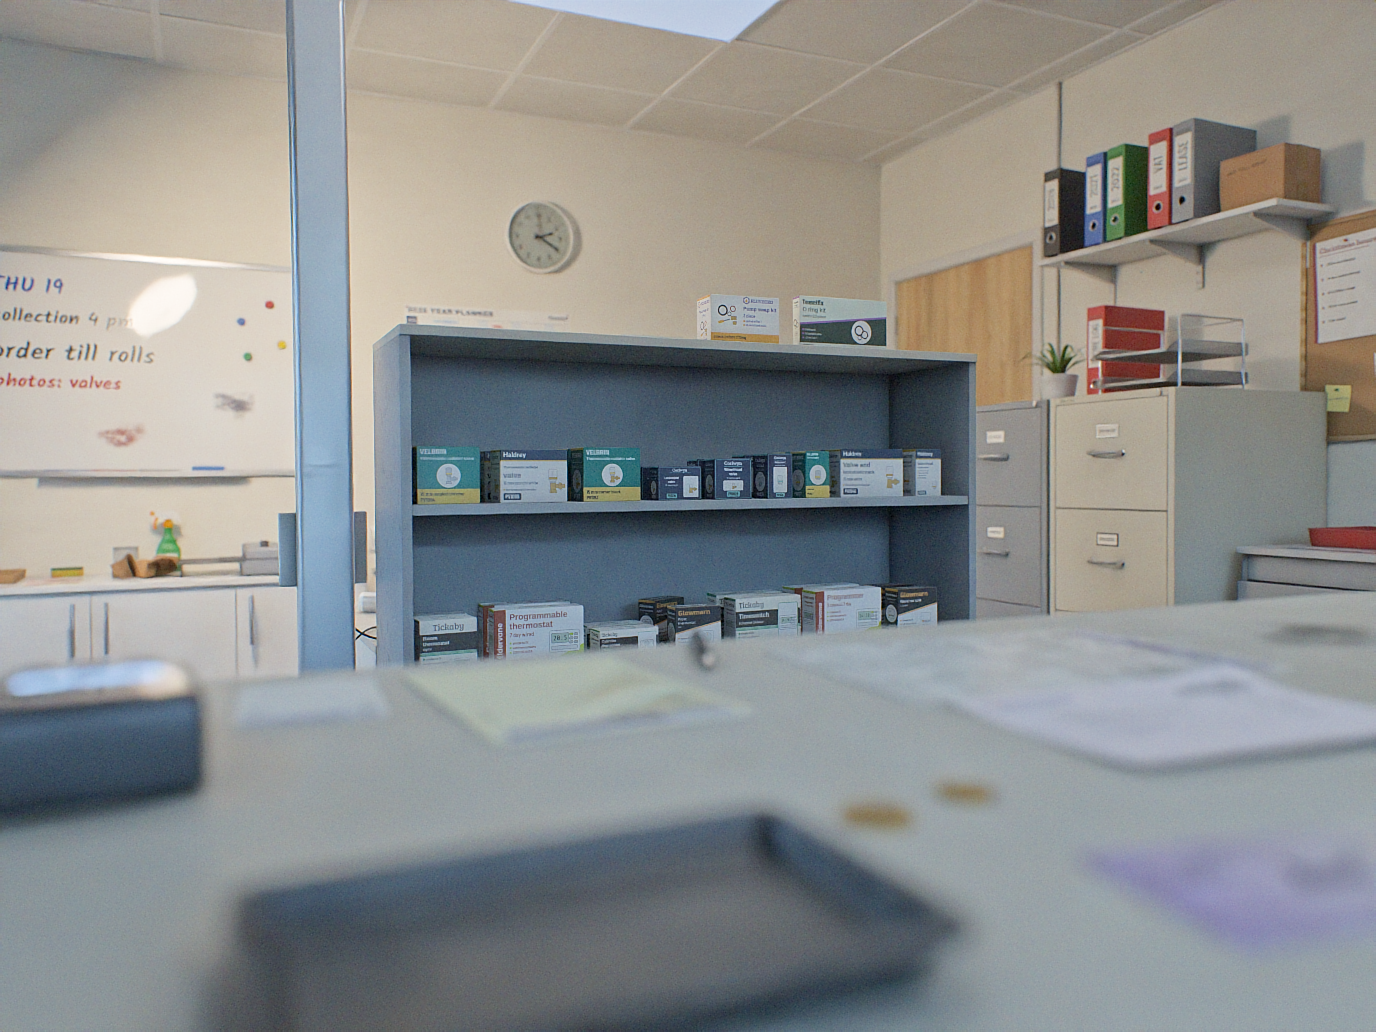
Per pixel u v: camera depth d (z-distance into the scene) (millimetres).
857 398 2502
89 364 3850
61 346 3814
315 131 1978
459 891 320
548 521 2194
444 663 761
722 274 4906
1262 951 296
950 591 2342
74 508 3848
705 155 4860
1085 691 634
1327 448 3207
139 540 3935
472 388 2124
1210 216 3246
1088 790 446
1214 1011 263
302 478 1979
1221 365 3530
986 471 3634
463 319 4412
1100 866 356
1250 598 2936
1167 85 3712
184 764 441
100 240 3868
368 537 4271
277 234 4112
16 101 3757
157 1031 257
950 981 279
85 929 316
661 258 4778
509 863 329
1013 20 3607
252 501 4091
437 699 629
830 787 451
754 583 2397
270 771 484
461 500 1870
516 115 4487
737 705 606
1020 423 3480
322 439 1992
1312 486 3172
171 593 3576
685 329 4833
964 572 2298
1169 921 316
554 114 4491
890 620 2268
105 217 3873
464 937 298
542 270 4511
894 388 2518
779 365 2311
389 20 3573
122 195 3894
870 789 448
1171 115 3698
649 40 3742
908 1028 255
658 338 1968
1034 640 842
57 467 3815
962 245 4705
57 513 3827
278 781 467
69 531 3843
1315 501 3178
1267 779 462
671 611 2054
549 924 306
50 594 3433
